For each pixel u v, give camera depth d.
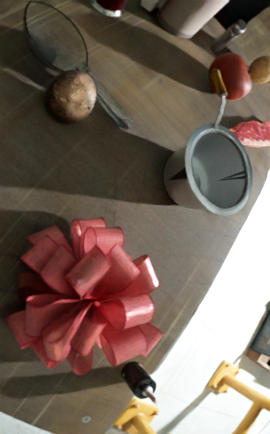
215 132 0.203
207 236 0.271
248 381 1.545
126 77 0.230
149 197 0.237
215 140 0.223
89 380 0.199
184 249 0.255
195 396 1.294
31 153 0.185
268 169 0.337
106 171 0.217
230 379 1.315
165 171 0.231
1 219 0.173
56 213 0.194
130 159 0.229
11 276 0.175
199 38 0.287
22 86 0.180
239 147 0.215
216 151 0.239
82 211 0.205
